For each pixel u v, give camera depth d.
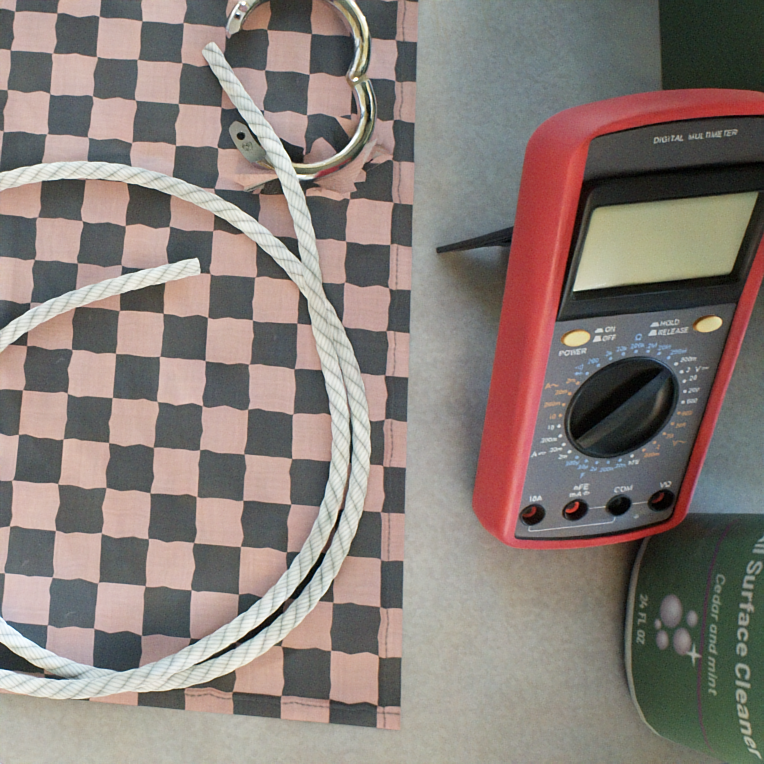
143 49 0.415
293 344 0.394
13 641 0.367
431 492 0.385
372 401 0.390
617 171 0.287
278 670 0.373
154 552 0.381
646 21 0.417
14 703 0.372
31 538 0.382
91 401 0.391
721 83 0.372
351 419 0.385
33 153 0.408
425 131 0.410
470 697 0.372
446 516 0.384
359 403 0.382
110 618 0.377
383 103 0.411
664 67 0.410
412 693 0.373
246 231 0.396
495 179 0.407
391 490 0.385
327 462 0.386
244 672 0.373
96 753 0.369
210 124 0.410
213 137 0.409
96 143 0.409
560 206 0.290
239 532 0.382
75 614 0.377
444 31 0.417
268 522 0.383
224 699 0.372
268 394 0.391
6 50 0.415
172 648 0.375
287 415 0.390
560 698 0.372
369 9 0.418
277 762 0.369
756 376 0.393
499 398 0.341
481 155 0.408
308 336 0.395
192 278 0.399
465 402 0.391
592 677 0.374
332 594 0.378
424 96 0.413
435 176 0.407
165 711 0.372
